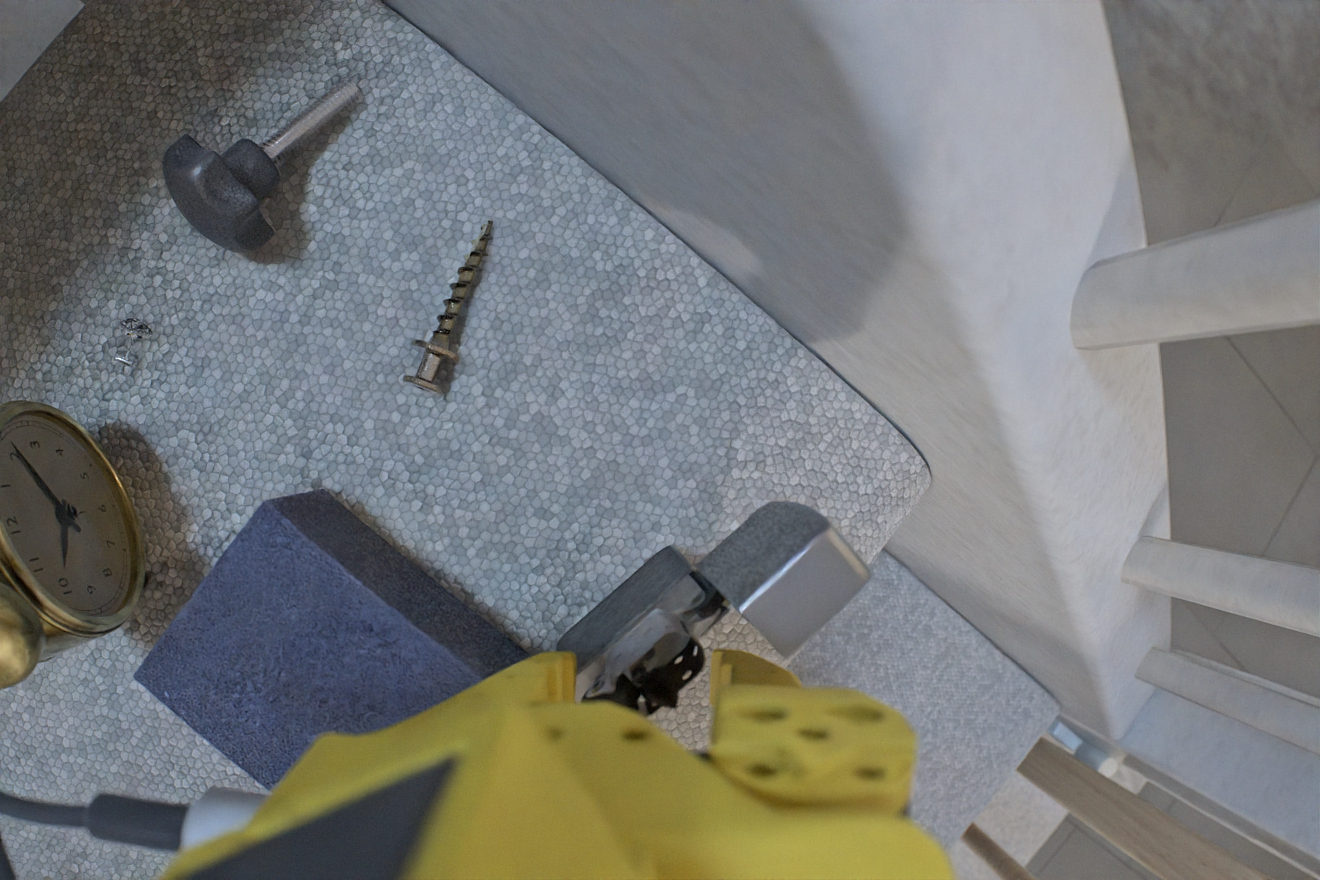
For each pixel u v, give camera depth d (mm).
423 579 179
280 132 168
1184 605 854
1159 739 377
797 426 198
